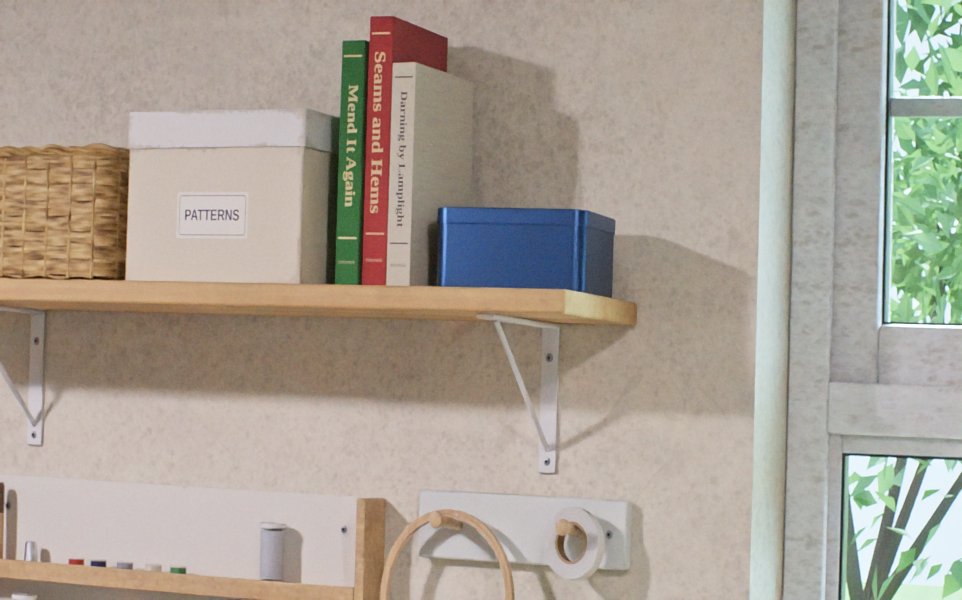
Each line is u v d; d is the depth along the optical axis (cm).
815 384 277.1
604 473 273.2
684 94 271.3
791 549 277.5
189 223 271.5
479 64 280.4
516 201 278.2
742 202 268.4
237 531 289.2
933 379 274.0
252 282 268.1
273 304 264.3
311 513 285.7
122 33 298.0
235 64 292.1
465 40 281.2
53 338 300.2
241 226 268.8
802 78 278.8
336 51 287.2
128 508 294.8
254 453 289.4
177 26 295.2
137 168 274.6
